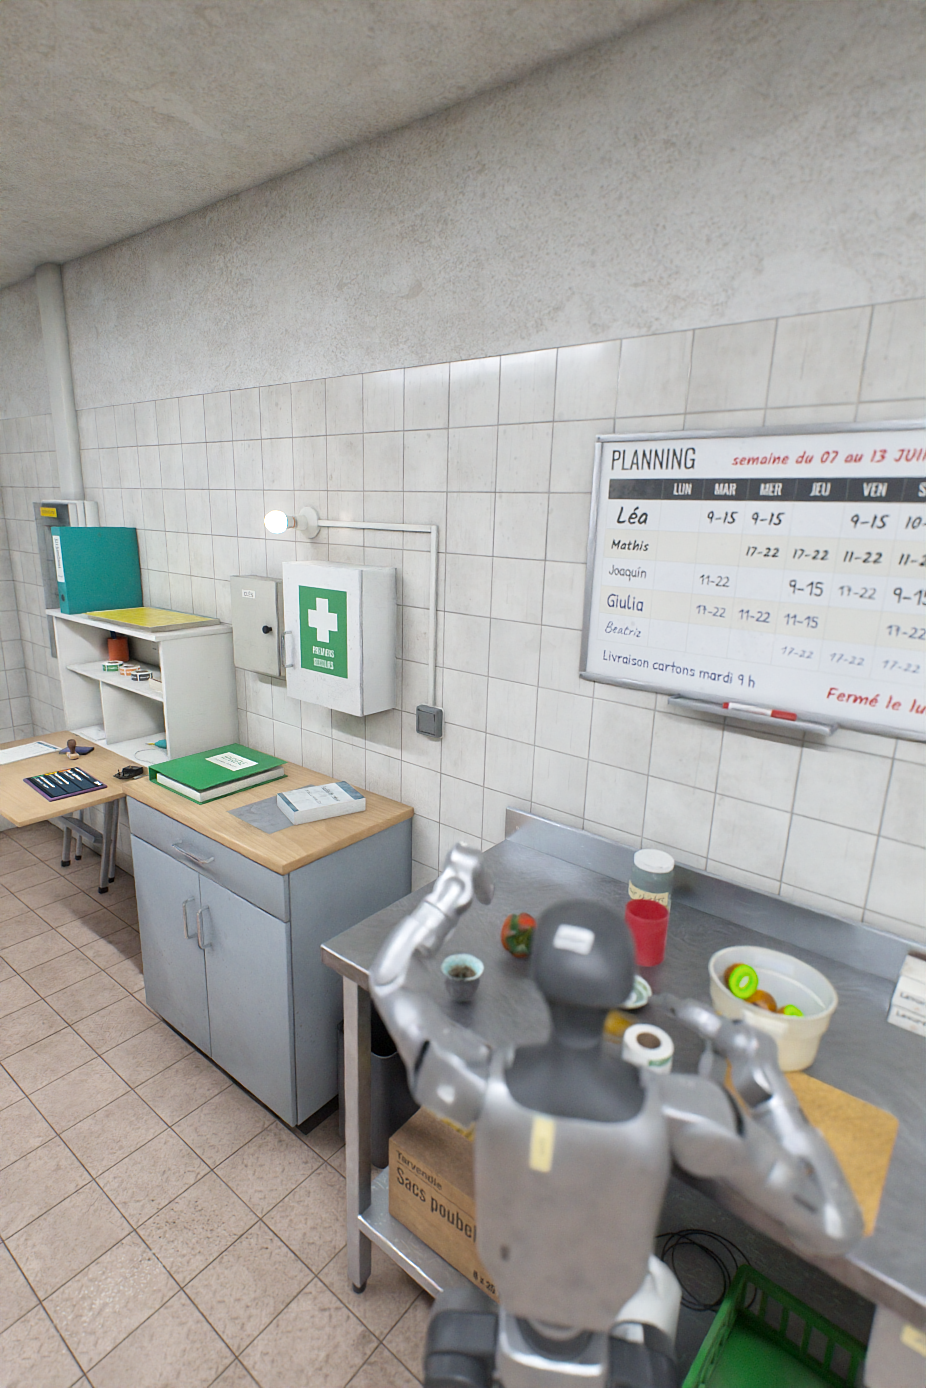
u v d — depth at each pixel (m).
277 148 1.819
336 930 1.939
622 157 1.394
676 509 1.446
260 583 2.235
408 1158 1.484
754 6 1.217
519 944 1.356
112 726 2.738
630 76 1.359
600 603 1.591
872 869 1.346
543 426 1.606
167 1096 2.147
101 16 1.351
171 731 2.392
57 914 3.067
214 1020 2.123
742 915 1.491
